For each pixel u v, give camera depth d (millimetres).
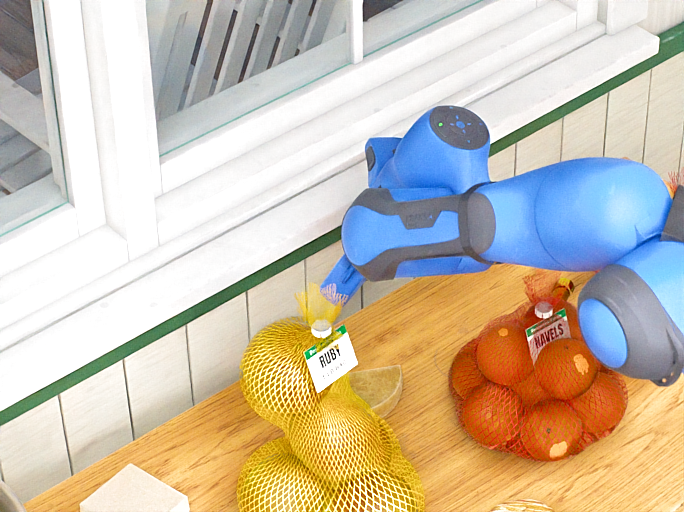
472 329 2371
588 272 2456
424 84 2428
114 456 2202
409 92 2414
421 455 2196
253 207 2281
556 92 2491
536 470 2172
